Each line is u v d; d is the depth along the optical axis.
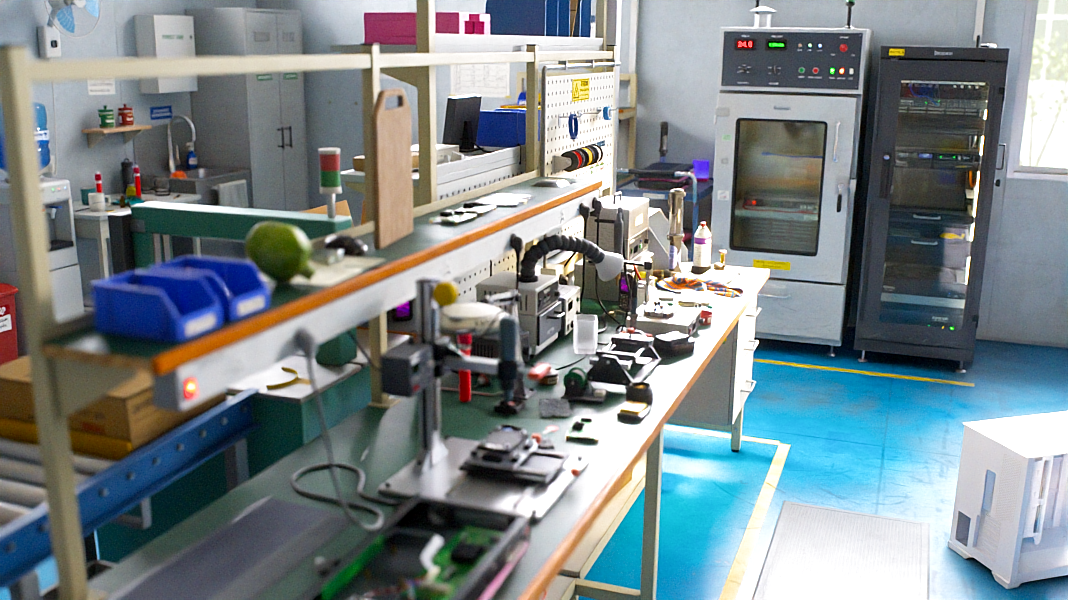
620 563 3.327
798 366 5.391
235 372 1.567
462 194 2.810
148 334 1.501
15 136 1.408
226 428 2.301
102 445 2.071
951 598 3.121
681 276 3.717
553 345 3.014
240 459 2.309
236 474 2.309
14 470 2.001
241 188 6.349
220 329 1.549
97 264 5.961
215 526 1.867
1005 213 5.720
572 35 3.844
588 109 3.793
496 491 2.002
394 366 1.944
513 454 2.072
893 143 5.100
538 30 3.574
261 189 6.655
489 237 2.462
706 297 3.527
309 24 7.010
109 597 1.619
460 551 1.713
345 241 2.076
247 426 2.372
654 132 6.331
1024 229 5.704
